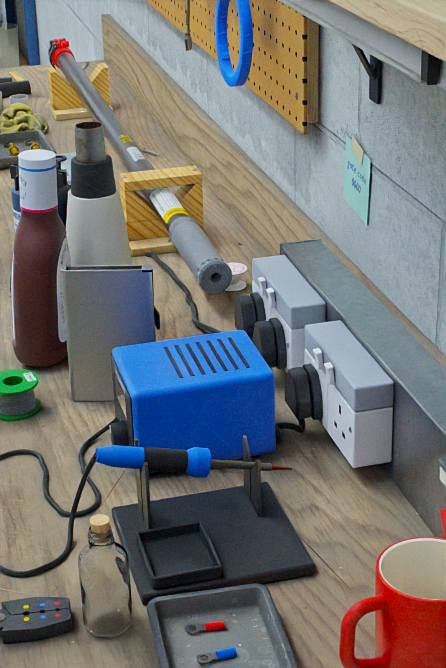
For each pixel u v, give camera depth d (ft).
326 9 2.899
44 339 4.614
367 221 4.533
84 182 4.772
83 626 3.333
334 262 4.632
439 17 2.149
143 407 3.867
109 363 4.401
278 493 3.897
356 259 4.702
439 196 3.885
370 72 4.204
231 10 5.628
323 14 2.923
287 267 4.645
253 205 5.764
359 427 3.838
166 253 5.737
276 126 5.471
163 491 3.923
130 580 3.511
